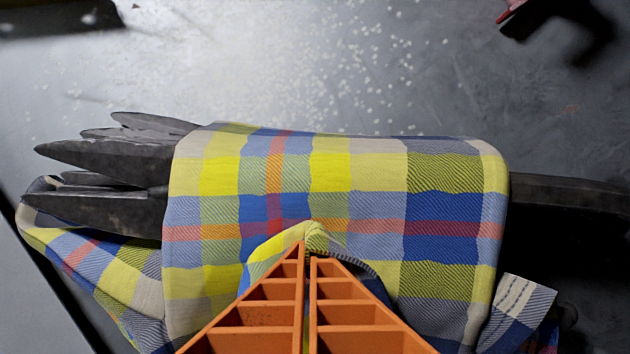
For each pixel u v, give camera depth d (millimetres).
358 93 268
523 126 264
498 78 266
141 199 213
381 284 194
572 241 249
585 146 262
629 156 260
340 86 269
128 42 275
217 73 272
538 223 247
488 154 202
